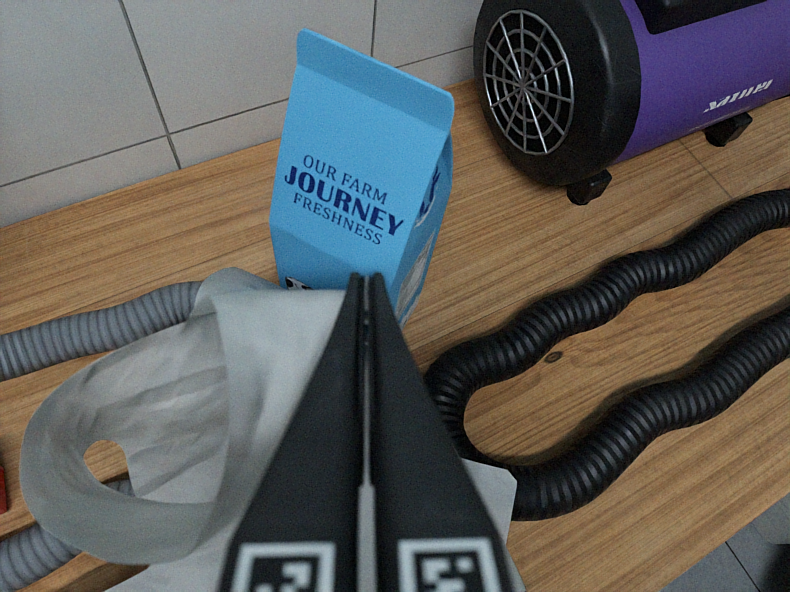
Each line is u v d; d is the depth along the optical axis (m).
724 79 0.449
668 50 0.410
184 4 0.403
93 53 0.400
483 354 0.430
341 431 0.106
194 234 0.496
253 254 0.493
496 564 0.081
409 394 0.116
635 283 0.480
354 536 0.090
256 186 0.527
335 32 0.491
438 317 0.484
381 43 0.528
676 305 0.516
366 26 0.502
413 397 0.115
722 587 0.931
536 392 0.462
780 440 0.465
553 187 0.565
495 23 0.467
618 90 0.398
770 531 0.947
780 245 0.564
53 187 0.479
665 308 0.513
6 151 0.429
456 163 0.566
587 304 0.461
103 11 0.379
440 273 0.504
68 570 0.367
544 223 0.543
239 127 0.528
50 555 0.345
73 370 0.429
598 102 0.407
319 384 0.118
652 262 0.488
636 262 0.487
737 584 0.935
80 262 0.471
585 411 0.459
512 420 0.449
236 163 0.536
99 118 0.446
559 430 0.449
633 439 0.413
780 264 0.552
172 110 0.475
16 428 0.404
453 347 0.445
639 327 0.501
